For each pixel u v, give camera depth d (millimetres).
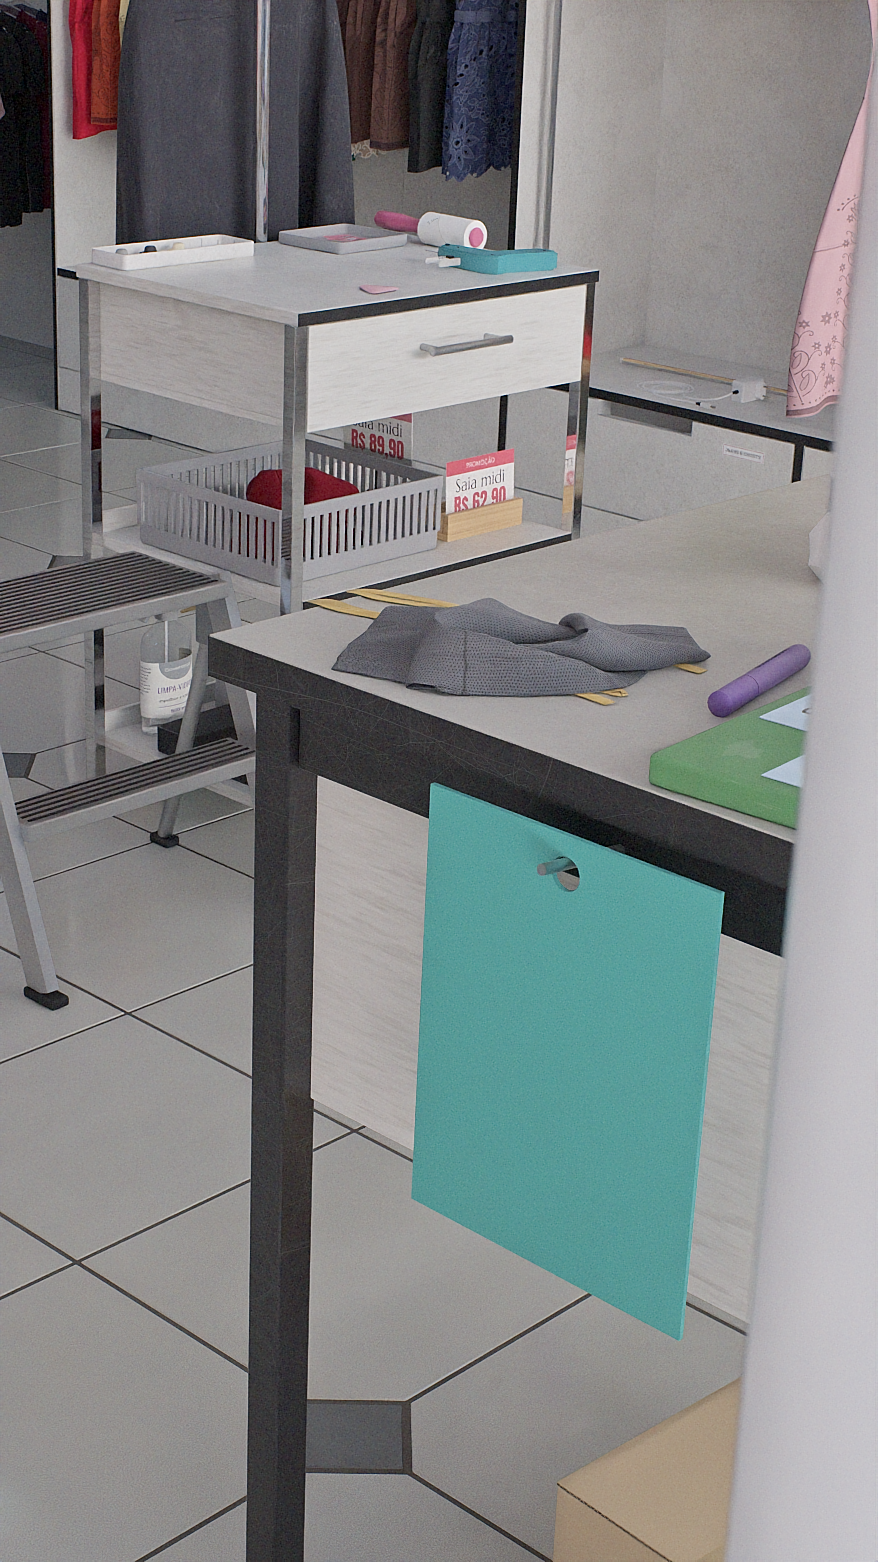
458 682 1584
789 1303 241
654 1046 1454
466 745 1535
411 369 3296
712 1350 2384
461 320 3342
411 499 3546
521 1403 2291
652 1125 1470
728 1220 1549
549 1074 1521
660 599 1806
